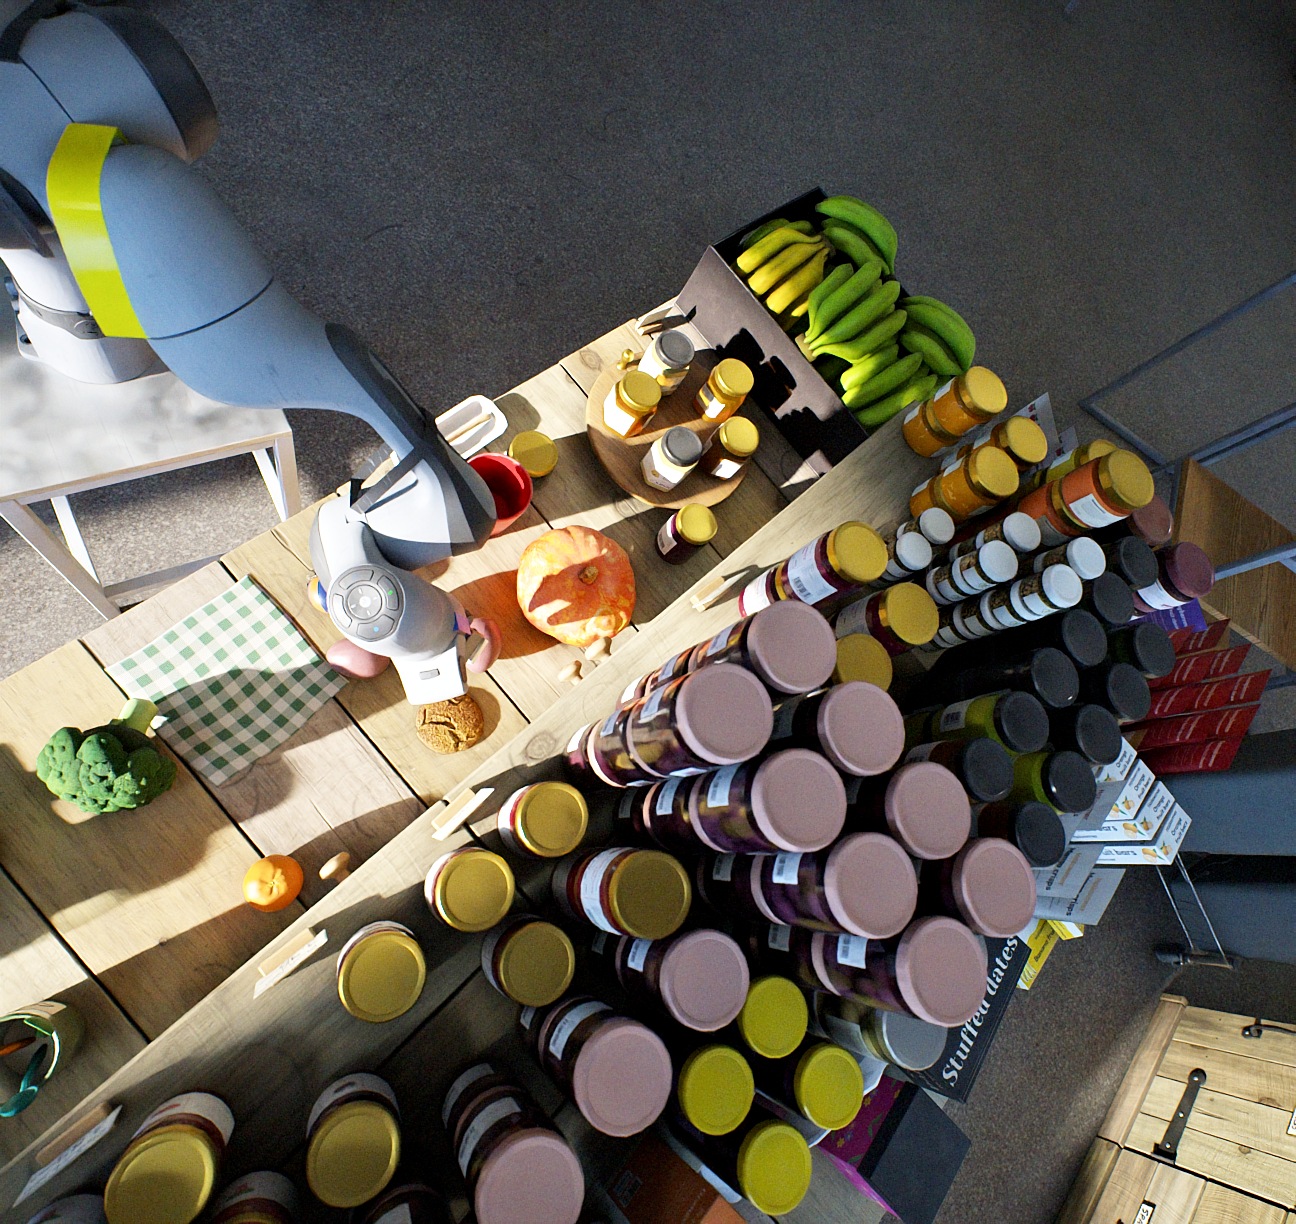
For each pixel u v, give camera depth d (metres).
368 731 1.030
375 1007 0.601
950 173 2.948
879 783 0.591
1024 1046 1.956
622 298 2.197
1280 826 1.829
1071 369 2.860
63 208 0.519
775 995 0.656
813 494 1.050
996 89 3.242
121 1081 0.614
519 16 2.375
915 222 2.782
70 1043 0.780
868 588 0.965
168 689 0.960
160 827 0.916
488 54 2.285
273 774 0.975
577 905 0.688
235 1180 0.604
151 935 0.882
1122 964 2.142
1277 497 3.103
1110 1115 1.971
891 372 1.273
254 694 0.993
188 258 0.552
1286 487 3.148
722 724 0.534
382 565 0.717
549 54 2.374
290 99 1.996
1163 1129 1.852
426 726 1.050
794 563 0.830
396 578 0.714
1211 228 3.558
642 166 2.377
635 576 1.244
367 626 0.709
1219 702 1.331
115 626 0.960
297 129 1.977
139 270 0.546
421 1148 0.660
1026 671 0.820
